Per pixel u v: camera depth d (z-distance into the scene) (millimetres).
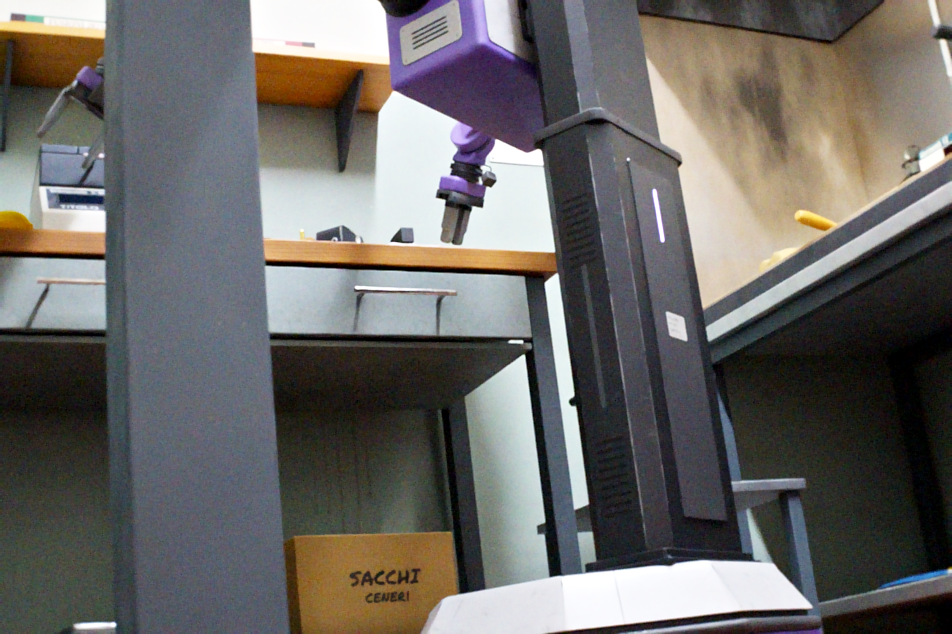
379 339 2098
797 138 3235
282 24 2752
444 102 1817
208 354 838
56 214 2008
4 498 2208
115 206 879
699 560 1472
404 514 2495
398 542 2044
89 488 2274
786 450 2906
